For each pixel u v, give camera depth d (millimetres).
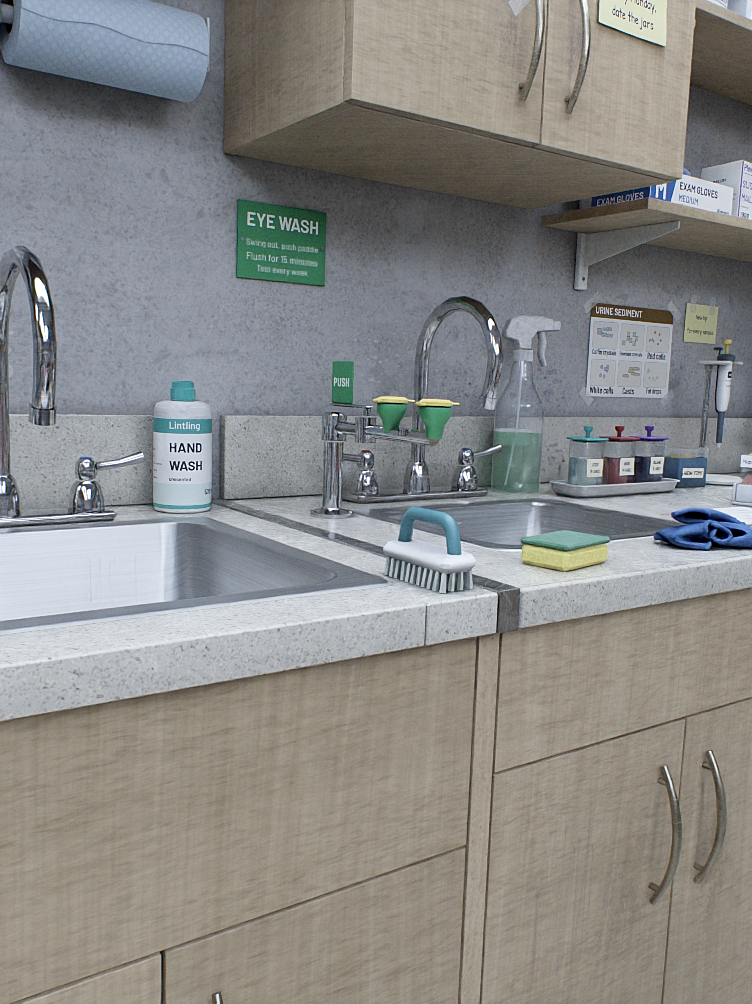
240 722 701
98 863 649
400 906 822
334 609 731
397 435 1079
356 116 1076
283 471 1381
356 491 1362
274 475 1373
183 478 1186
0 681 568
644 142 1291
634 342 1824
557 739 915
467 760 846
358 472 1365
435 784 827
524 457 1538
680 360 1917
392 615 741
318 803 754
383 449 1482
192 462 1188
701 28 1516
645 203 1434
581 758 940
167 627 663
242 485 1344
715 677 1060
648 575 924
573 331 1724
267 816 727
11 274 972
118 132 1194
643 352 1844
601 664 939
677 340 1903
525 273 1635
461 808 850
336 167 1342
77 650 602
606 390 1796
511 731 875
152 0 1196
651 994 1071
